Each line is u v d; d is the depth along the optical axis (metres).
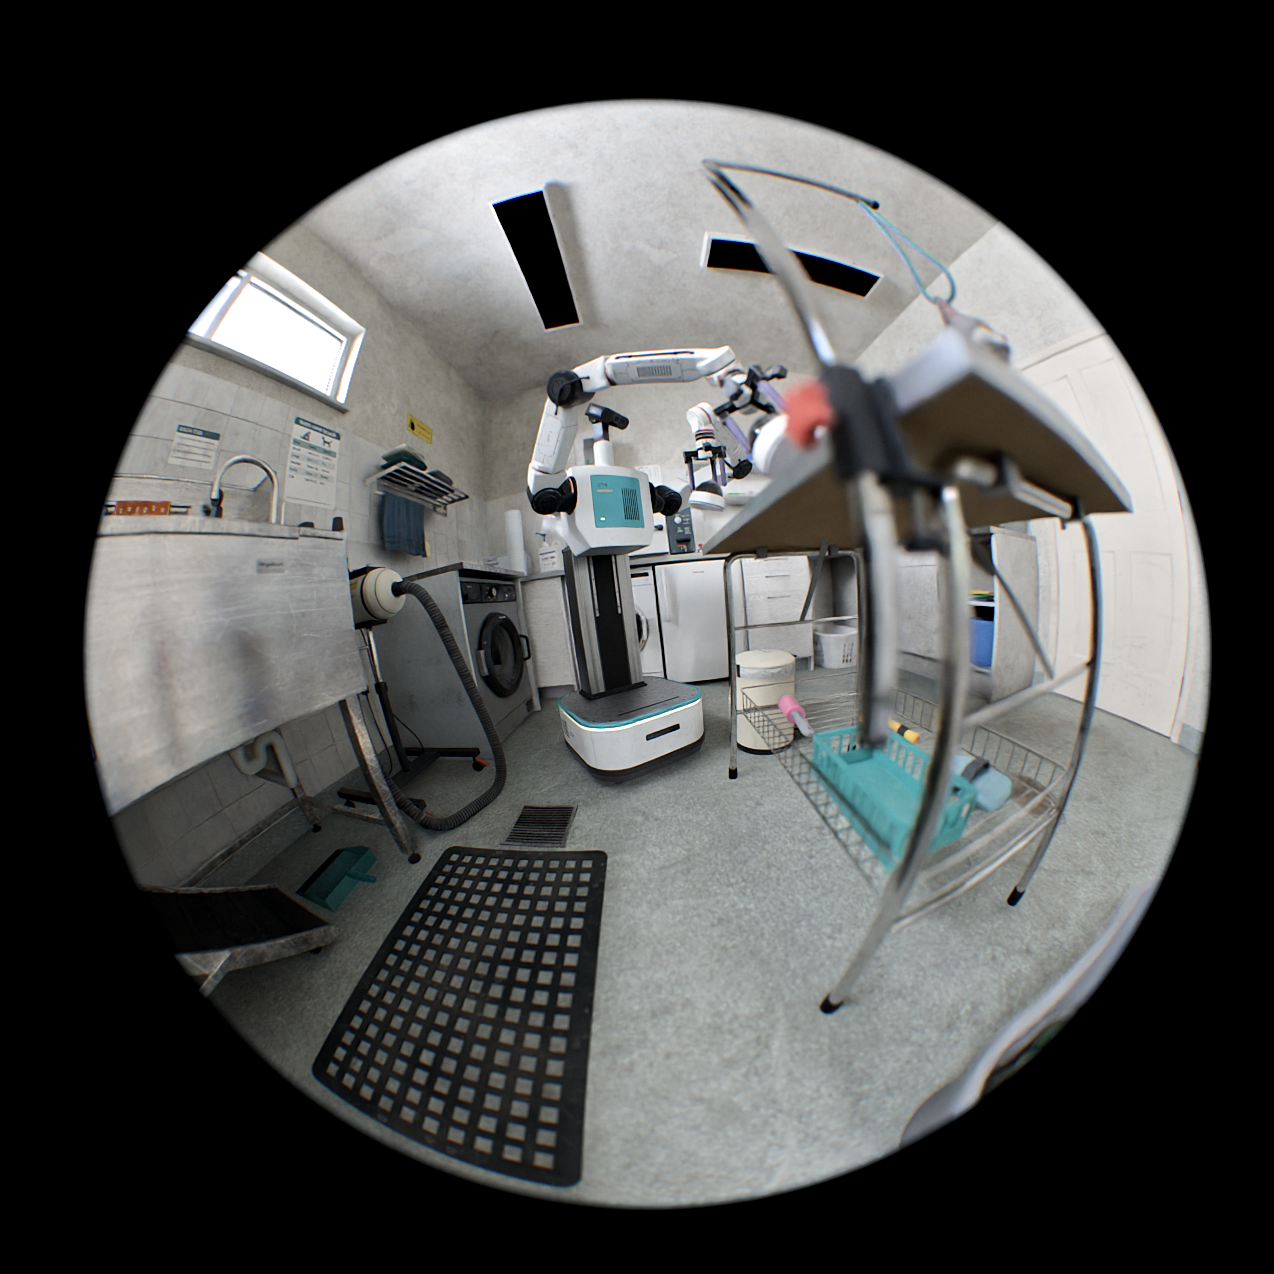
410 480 1.262
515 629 1.700
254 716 0.282
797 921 0.445
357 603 0.798
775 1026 0.242
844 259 0.691
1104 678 0.482
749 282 1.128
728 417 0.504
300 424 0.591
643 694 1.234
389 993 0.243
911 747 0.422
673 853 0.710
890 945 0.314
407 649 1.222
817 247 0.669
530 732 1.621
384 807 0.601
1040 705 0.818
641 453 2.420
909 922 0.205
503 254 0.726
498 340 1.514
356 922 0.383
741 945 0.422
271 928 0.175
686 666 2.108
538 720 1.799
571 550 1.140
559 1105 0.118
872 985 0.253
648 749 1.031
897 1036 0.136
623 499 1.012
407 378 1.195
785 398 0.163
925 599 1.480
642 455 2.424
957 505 0.145
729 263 0.941
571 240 0.738
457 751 1.185
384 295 0.649
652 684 1.362
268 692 0.322
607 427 1.007
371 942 0.347
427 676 1.244
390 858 0.639
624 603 1.277
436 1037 0.191
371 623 0.859
